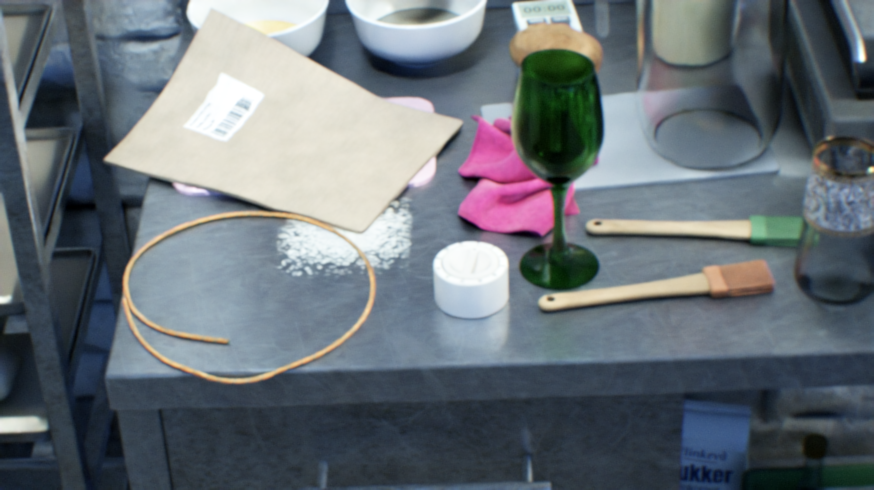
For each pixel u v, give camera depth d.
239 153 1.843
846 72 1.701
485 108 1.887
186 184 1.812
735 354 1.540
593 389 1.567
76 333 1.979
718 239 1.676
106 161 1.857
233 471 1.655
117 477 2.267
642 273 1.644
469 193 1.771
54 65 2.181
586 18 2.037
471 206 1.724
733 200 1.725
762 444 2.462
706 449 2.235
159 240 1.746
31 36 1.881
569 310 1.608
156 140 1.873
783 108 1.853
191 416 1.620
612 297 1.605
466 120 1.880
